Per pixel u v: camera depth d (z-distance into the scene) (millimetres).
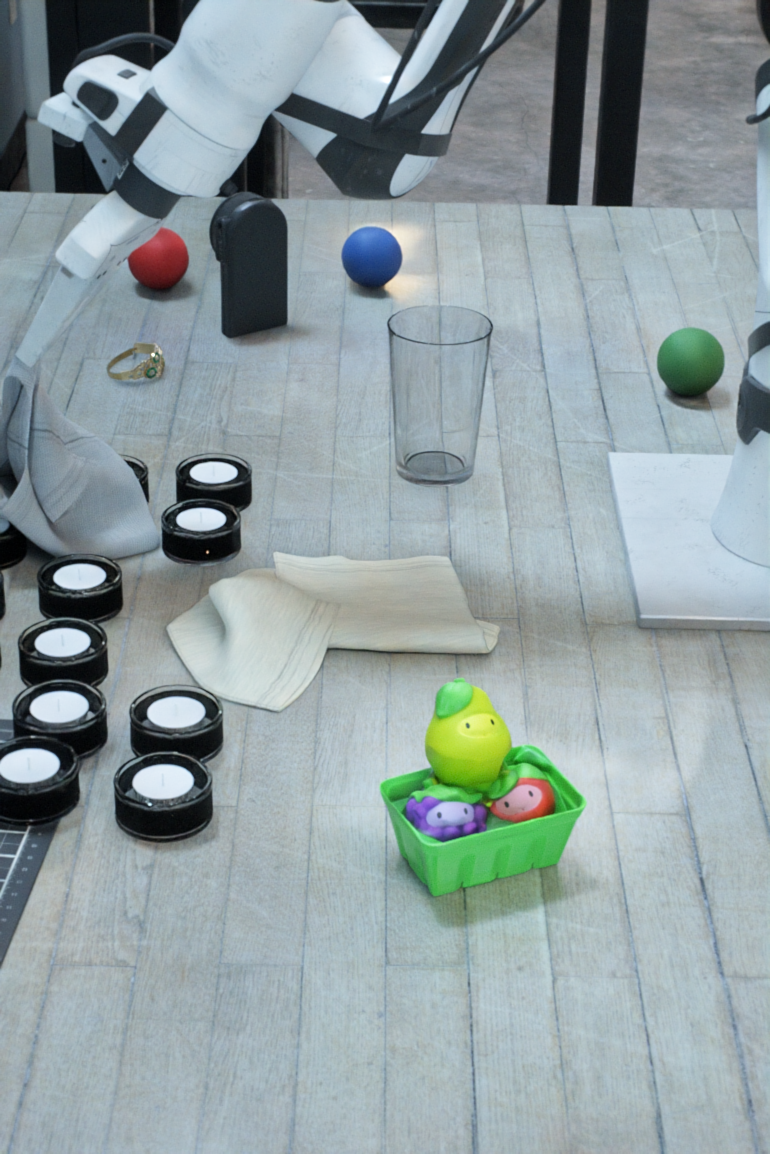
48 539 1652
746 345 2109
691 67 6090
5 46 4948
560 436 1912
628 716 1505
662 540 1715
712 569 1674
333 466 1847
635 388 2010
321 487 1811
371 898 1315
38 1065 1176
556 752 1462
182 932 1281
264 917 1296
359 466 1849
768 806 1412
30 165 4637
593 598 1653
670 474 1822
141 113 1489
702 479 1815
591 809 1404
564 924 1297
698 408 1973
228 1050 1190
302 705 1507
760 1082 1178
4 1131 1131
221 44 1454
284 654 1546
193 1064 1180
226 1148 1124
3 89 4932
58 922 1287
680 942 1284
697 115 5675
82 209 2416
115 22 2875
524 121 5590
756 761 1458
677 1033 1212
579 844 1369
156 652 1566
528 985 1246
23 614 1611
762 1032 1214
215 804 1399
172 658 1559
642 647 1589
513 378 2024
